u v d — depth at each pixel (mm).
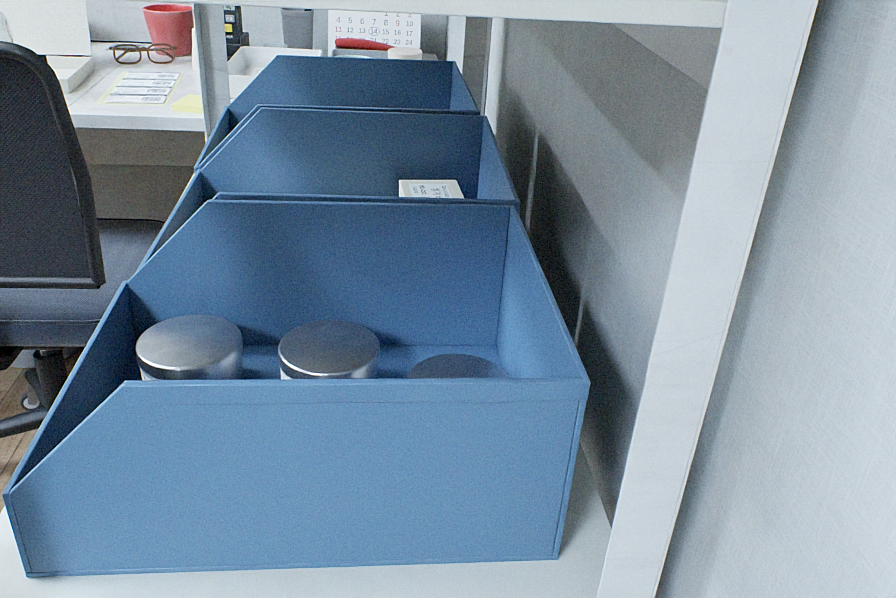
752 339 360
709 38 345
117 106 1364
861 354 281
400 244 601
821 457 305
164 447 393
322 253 599
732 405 380
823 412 304
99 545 421
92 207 1154
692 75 363
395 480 418
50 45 1530
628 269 534
